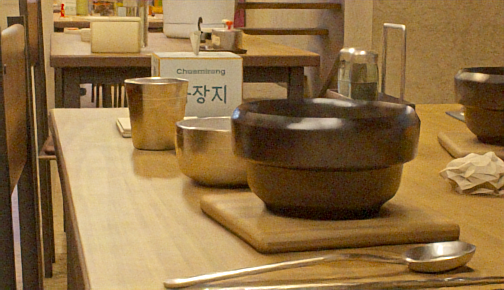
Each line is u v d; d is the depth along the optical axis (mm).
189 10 3565
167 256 752
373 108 887
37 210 2979
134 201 938
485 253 770
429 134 1375
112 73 2844
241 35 2887
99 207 912
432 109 1649
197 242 793
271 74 2918
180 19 3581
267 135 786
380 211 838
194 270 716
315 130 770
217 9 3581
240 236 799
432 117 1550
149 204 926
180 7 3573
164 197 957
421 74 3272
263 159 792
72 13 5930
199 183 1014
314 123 772
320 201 793
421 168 1121
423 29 3251
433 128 1432
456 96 1210
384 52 1657
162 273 708
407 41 3248
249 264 733
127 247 776
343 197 791
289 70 2919
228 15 3622
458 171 989
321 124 771
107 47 2845
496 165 983
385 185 807
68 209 938
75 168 1100
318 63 2890
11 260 1127
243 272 684
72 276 2899
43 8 4004
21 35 1380
